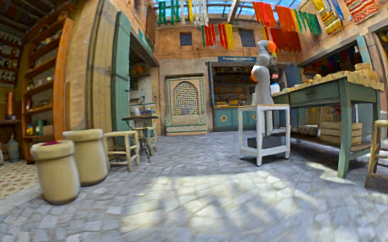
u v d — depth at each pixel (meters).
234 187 1.011
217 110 5.201
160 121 5.063
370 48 1.315
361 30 1.412
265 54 1.481
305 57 4.208
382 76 1.188
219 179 1.185
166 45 5.185
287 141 1.452
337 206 0.483
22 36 1.361
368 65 0.634
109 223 0.613
